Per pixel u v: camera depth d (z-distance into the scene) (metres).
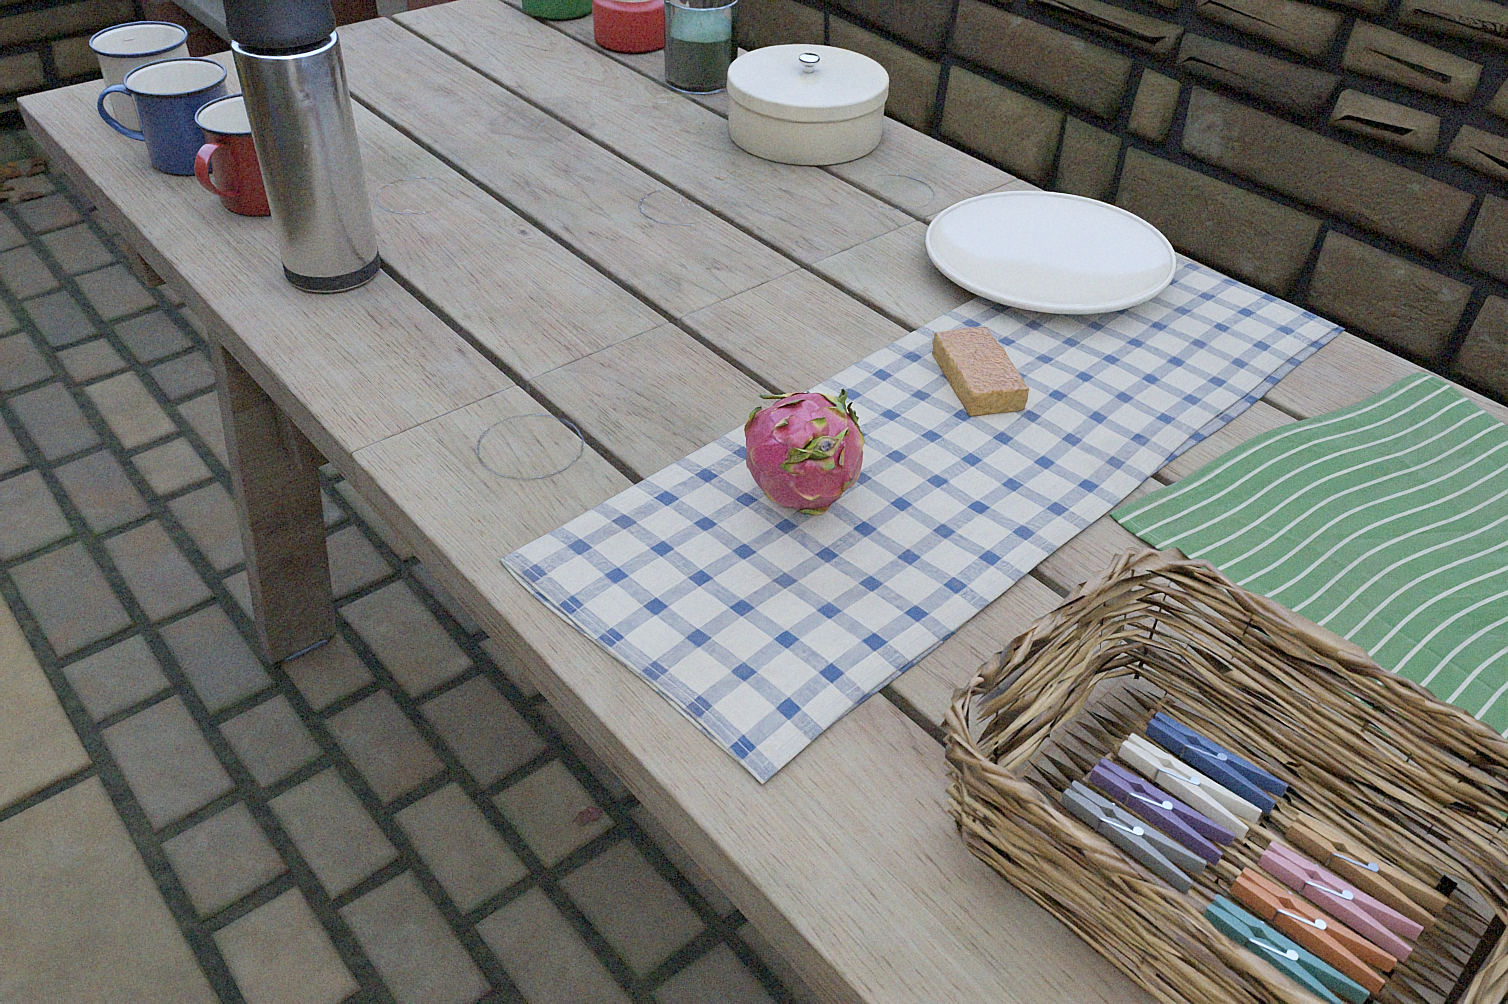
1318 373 0.949
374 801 1.515
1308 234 1.750
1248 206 1.802
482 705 1.627
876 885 0.597
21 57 2.861
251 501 1.501
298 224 0.954
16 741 1.557
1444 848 0.601
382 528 1.884
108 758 1.552
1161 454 0.859
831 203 1.142
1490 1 1.470
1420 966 0.573
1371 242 1.700
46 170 2.777
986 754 0.619
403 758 1.557
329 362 0.921
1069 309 0.964
